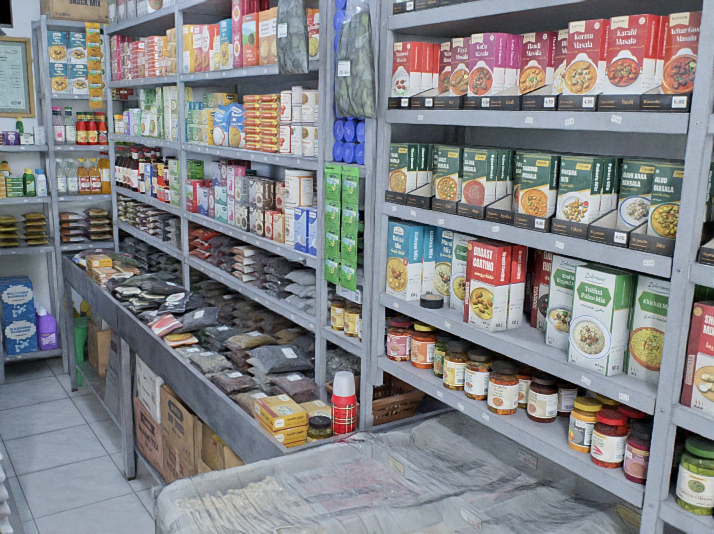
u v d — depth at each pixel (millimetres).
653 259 1277
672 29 1255
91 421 4155
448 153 1749
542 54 1558
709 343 1215
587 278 1422
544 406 1628
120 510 3237
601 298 1397
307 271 2567
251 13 2712
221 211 3046
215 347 2835
